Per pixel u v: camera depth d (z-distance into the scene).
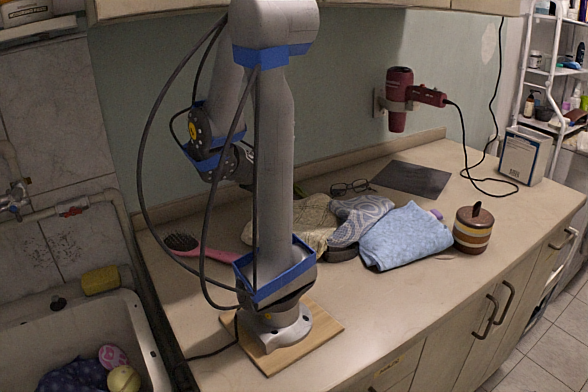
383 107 1.100
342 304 0.625
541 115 1.509
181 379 1.109
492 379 1.328
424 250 0.710
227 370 0.508
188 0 0.379
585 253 1.548
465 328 0.751
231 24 0.336
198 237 0.821
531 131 1.001
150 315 0.982
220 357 0.530
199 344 0.552
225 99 0.467
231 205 0.947
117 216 0.795
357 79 1.034
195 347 0.547
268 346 0.516
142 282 0.891
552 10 1.335
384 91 1.099
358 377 0.505
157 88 0.752
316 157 1.072
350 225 0.737
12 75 0.570
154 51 0.714
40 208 0.700
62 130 0.668
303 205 0.851
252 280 0.482
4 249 0.682
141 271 0.878
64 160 0.693
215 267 0.726
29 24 0.455
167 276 0.702
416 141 1.267
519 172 1.002
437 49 1.162
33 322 0.677
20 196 0.587
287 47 0.333
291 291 0.519
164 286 0.675
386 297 0.634
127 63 0.695
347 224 0.737
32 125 0.629
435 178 1.046
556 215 0.838
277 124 0.381
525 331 1.446
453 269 0.688
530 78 1.614
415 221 0.789
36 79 0.600
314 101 0.987
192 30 0.738
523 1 1.341
